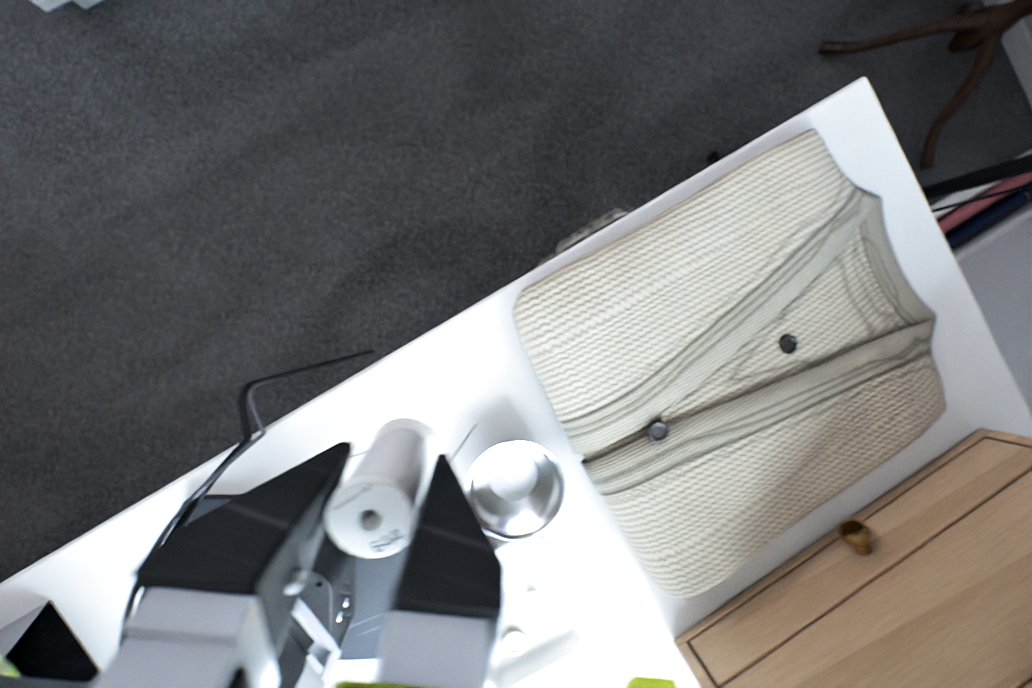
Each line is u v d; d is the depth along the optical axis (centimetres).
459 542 11.3
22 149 112.7
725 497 31.8
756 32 129.4
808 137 34.6
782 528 33.2
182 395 118.0
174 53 115.3
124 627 8.7
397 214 121.7
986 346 39.1
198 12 115.5
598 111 125.9
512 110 123.7
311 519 12.2
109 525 32.9
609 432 31.6
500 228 124.3
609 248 31.4
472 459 35.2
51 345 114.7
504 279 124.9
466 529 11.8
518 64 123.4
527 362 35.4
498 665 35.7
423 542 11.1
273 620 10.5
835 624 30.8
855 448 34.8
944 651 26.1
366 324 121.8
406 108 121.0
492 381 35.2
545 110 124.5
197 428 118.6
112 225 115.2
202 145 116.6
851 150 37.4
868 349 35.0
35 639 32.5
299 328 120.2
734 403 31.8
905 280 37.8
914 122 134.8
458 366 34.9
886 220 37.8
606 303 30.6
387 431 16.7
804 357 34.3
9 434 114.4
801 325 34.4
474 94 122.6
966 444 38.1
